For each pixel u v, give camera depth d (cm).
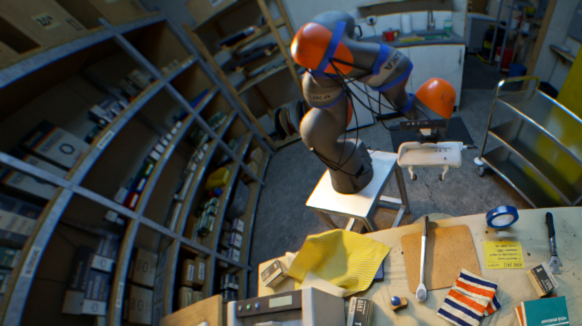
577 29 71.0
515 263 71.6
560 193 112.7
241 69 60.0
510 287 70.1
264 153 160.8
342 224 154.8
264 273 64.6
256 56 57.7
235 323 46.2
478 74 208.4
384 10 72.3
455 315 67.1
